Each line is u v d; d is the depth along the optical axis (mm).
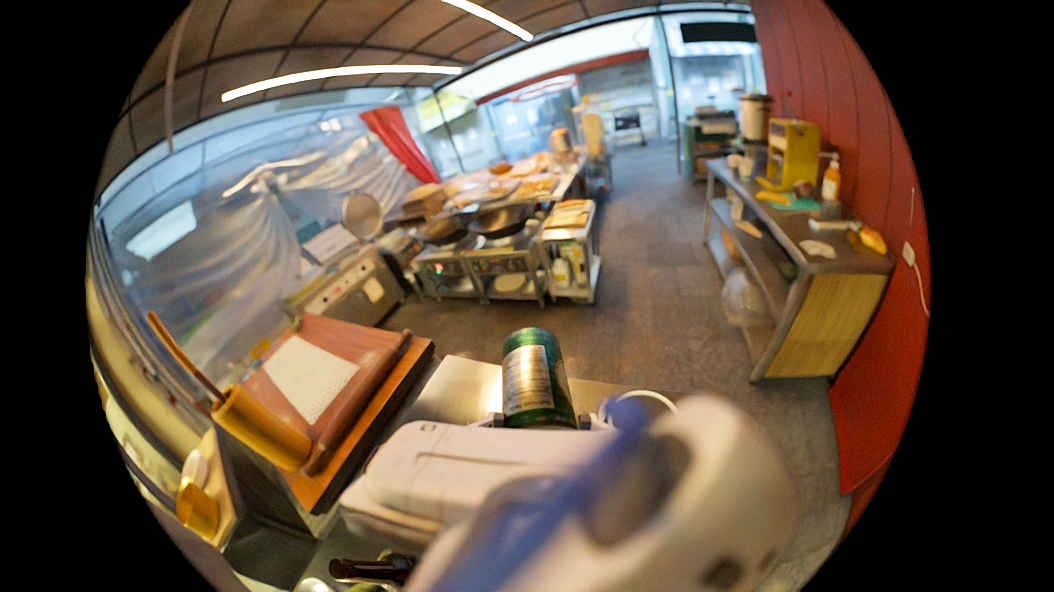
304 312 1730
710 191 1637
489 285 2274
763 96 927
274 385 757
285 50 1250
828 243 535
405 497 90
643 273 1903
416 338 750
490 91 5020
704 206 2474
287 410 625
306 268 2682
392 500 91
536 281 1811
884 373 265
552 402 197
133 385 401
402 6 1527
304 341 970
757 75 3951
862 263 393
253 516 298
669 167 3968
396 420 608
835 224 566
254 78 1383
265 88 1669
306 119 2683
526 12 2282
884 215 329
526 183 2252
